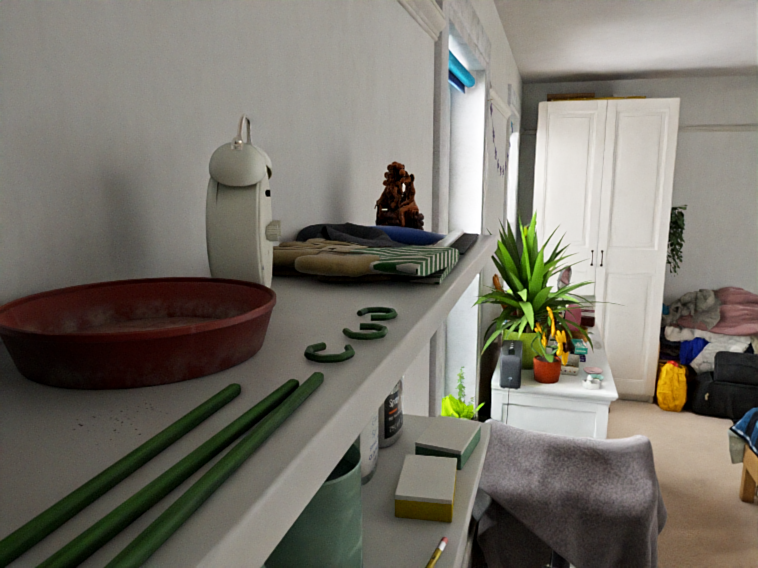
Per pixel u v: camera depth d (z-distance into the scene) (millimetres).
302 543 554
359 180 953
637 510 1579
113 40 413
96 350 257
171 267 490
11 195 342
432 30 1391
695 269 5059
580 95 4784
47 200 366
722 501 3374
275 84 653
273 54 645
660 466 3774
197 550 154
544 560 1888
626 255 4627
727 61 4110
